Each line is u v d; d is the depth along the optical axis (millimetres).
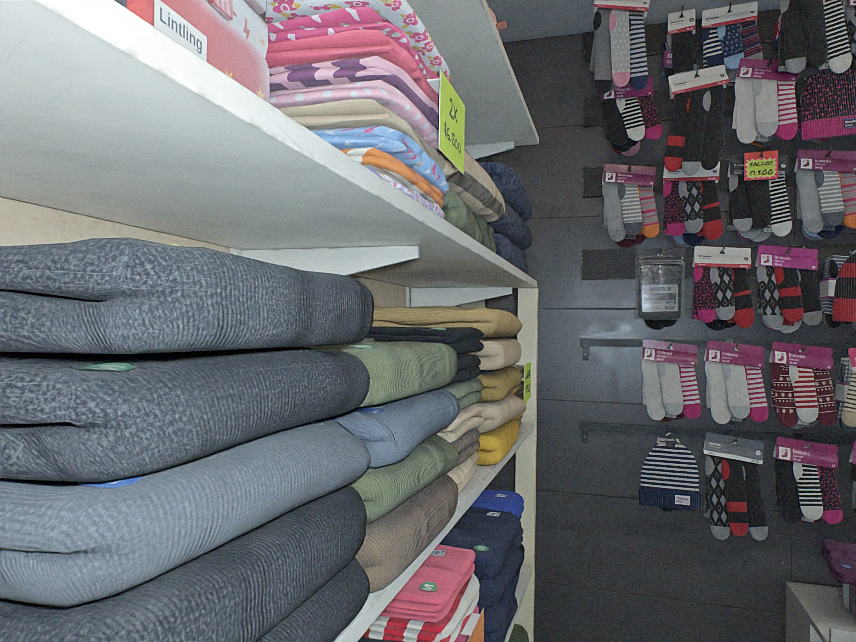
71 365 298
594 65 2220
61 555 253
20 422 257
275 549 361
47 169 443
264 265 332
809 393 2117
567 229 2524
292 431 417
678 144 2177
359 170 478
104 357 320
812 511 2109
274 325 327
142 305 255
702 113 2157
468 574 941
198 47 405
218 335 284
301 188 491
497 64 1109
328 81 579
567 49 2535
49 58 258
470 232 887
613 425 2428
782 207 2175
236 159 409
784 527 2280
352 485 527
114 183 484
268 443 374
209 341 281
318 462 393
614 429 2426
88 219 646
